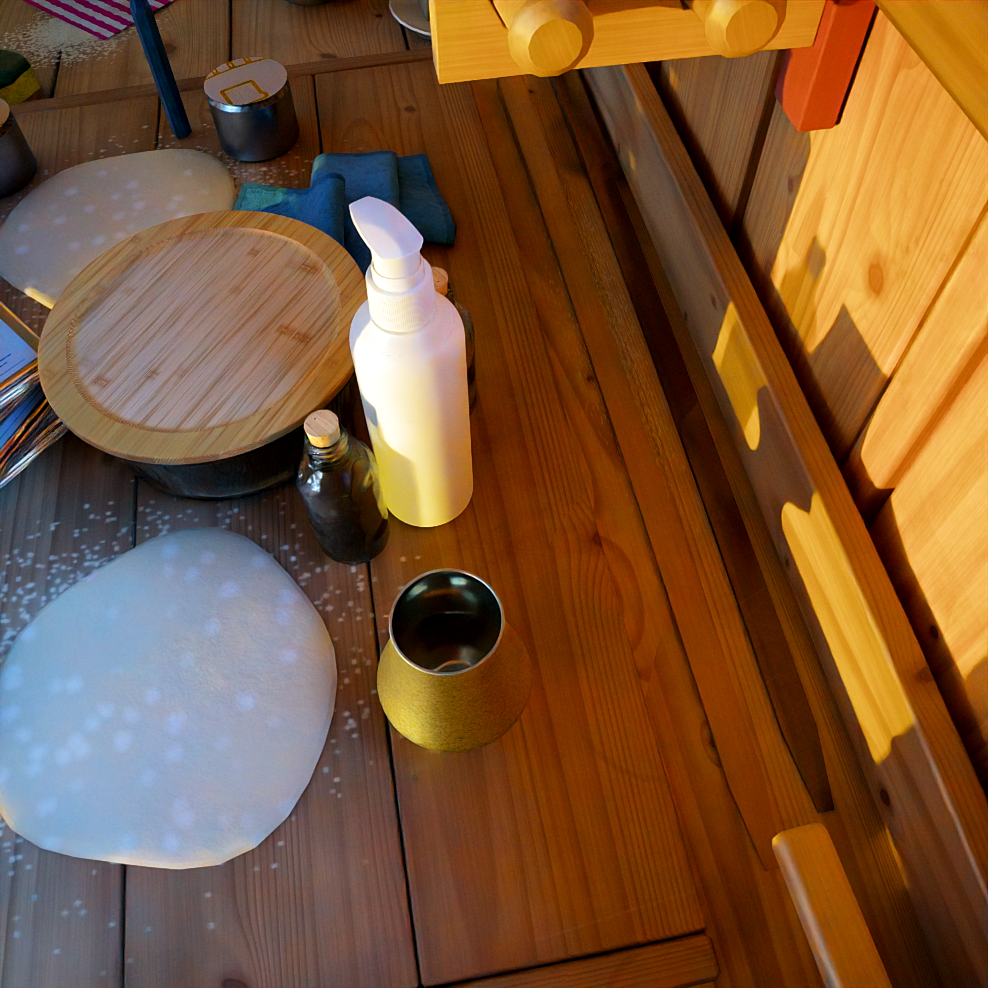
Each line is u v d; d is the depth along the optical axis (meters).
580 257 0.606
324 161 0.613
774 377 0.463
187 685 0.422
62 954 0.361
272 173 0.633
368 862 0.381
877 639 0.385
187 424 0.421
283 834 0.387
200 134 0.660
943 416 0.376
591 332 0.569
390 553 0.463
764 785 0.415
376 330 0.359
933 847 0.359
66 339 0.448
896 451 0.401
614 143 0.667
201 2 0.808
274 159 0.642
